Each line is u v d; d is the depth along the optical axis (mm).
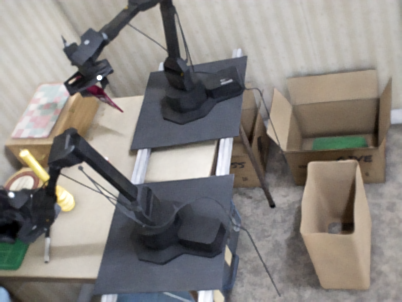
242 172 2638
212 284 1573
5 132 2176
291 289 2328
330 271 2167
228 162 1862
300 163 2507
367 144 2650
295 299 2296
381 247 2317
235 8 2364
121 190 1558
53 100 2141
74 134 1459
